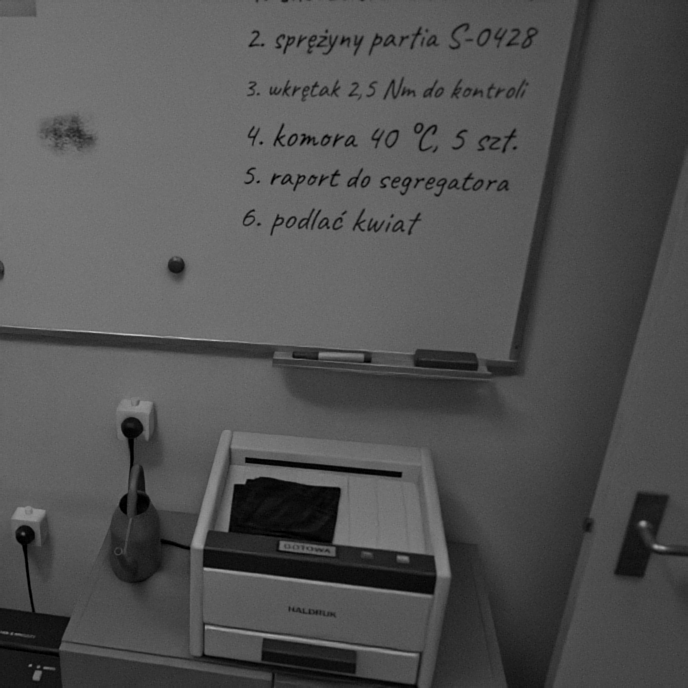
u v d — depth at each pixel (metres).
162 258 1.502
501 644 1.728
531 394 1.479
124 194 1.465
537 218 1.333
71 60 1.384
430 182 1.348
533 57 1.240
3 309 1.617
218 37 1.320
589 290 1.380
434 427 1.547
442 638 1.393
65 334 1.608
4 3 1.366
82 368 1.651
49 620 1.834
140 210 1.472
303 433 1.610
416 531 1.342
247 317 1.517
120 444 1.711
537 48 1.233
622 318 1.389
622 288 1.368
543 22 1.217
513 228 1.352
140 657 1.372
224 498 1.436
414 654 1.259
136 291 1.541
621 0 1.195
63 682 1.425
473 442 1.543
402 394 1.531
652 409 1.200
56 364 1.660
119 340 1.589
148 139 1.414
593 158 1.293
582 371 1.442
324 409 1.578
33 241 1.541
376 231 1.400
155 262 1.508
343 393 1.556
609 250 1.346
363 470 1.476
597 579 1.339
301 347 1.516
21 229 1.536
